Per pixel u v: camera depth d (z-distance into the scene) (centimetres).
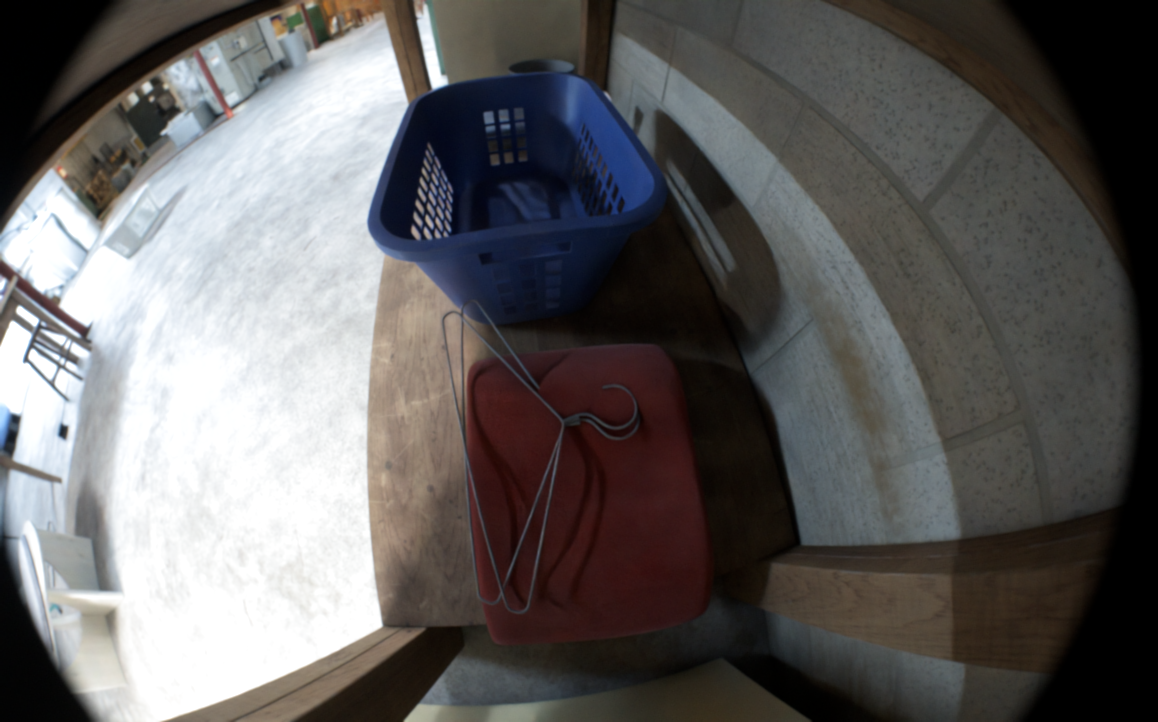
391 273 62.4
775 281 43.0
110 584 34.1
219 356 72.7
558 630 33.1
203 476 57.7
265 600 47.5
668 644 48.6
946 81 8.8
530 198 70.7
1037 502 7.4
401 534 42.9
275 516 56.0
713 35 35.0
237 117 195.9
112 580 35.2
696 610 34.5
